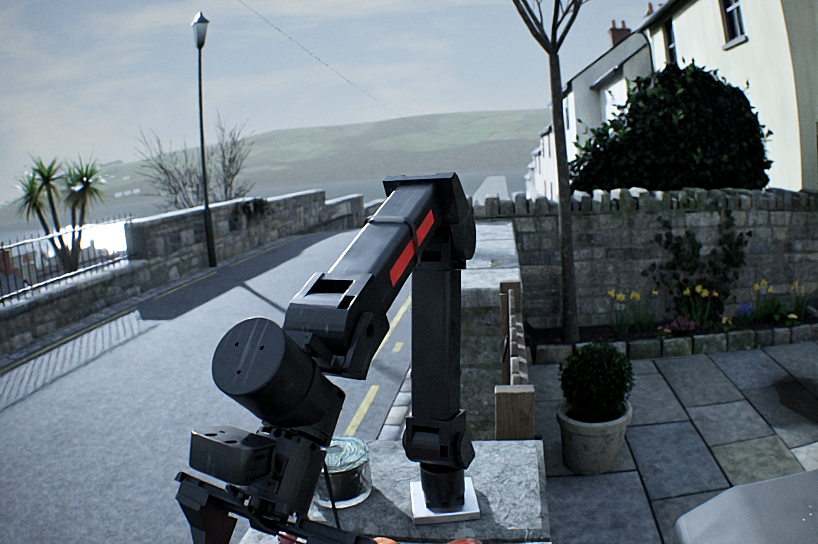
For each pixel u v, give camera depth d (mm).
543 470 792
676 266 3973
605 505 2002
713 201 3824
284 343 347
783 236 3784
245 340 358
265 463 318
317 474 378
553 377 3441
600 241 4031
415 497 710
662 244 3968
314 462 376
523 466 798
